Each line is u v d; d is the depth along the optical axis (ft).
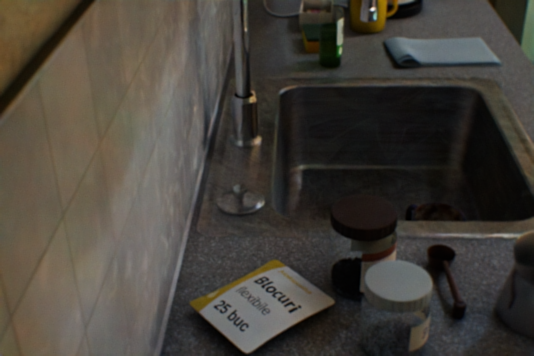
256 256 3.082
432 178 4.683
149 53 2.456
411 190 4.564
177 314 2.780
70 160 1.624
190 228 3.274
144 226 2.394
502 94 4.387
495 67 4.782
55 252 1.528
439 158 4.772
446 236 3.159
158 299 2.637
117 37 2.030
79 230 1.693
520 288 2.598
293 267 3.011
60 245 1.560
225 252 3.112
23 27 1.424
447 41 5.161
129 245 2.187
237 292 2.731
